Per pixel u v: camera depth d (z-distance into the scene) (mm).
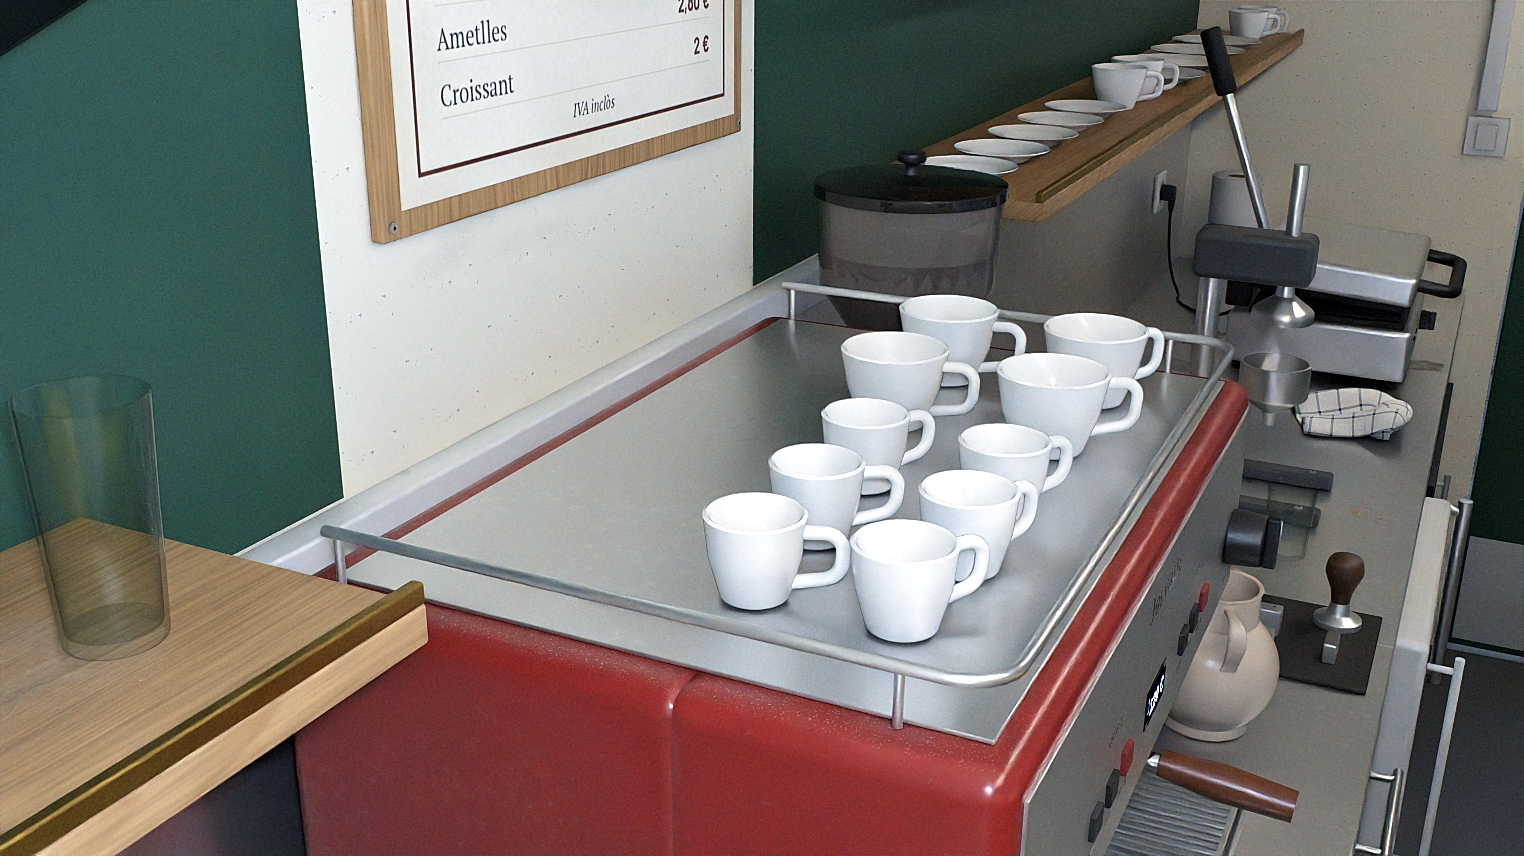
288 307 970
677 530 998
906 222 1804
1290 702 1722
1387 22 3355
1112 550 974
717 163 1475
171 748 609
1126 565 965
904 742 765
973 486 953
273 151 936
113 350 850
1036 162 1896
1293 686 1755
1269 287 2803
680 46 1346
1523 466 3529
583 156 1232
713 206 1481
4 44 674
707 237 1480
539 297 1231
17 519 810
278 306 961
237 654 699
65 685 672
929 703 793
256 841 1004
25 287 792
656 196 1377
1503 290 3419
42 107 784
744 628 797
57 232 804
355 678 708
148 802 602
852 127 1761
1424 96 3368
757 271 1591
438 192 1070
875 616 848
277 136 937
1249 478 2357
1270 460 2430
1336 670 1781
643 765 828
